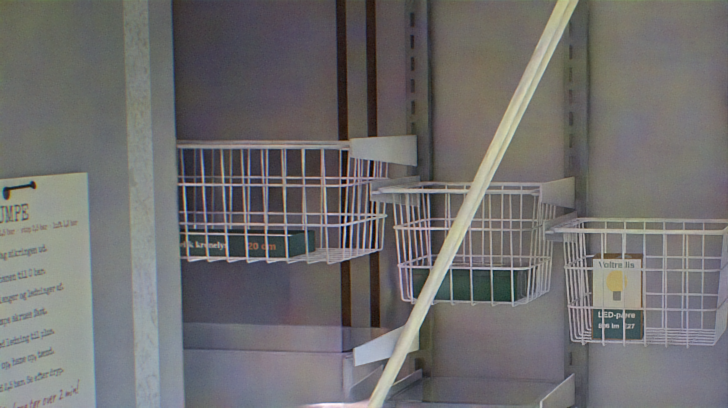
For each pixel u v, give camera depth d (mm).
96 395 1137
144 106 1201
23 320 1031
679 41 2292
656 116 2310
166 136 1239
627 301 2159
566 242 2337
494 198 2368
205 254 2194
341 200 2376
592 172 2337
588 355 2366
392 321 2419
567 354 2356
